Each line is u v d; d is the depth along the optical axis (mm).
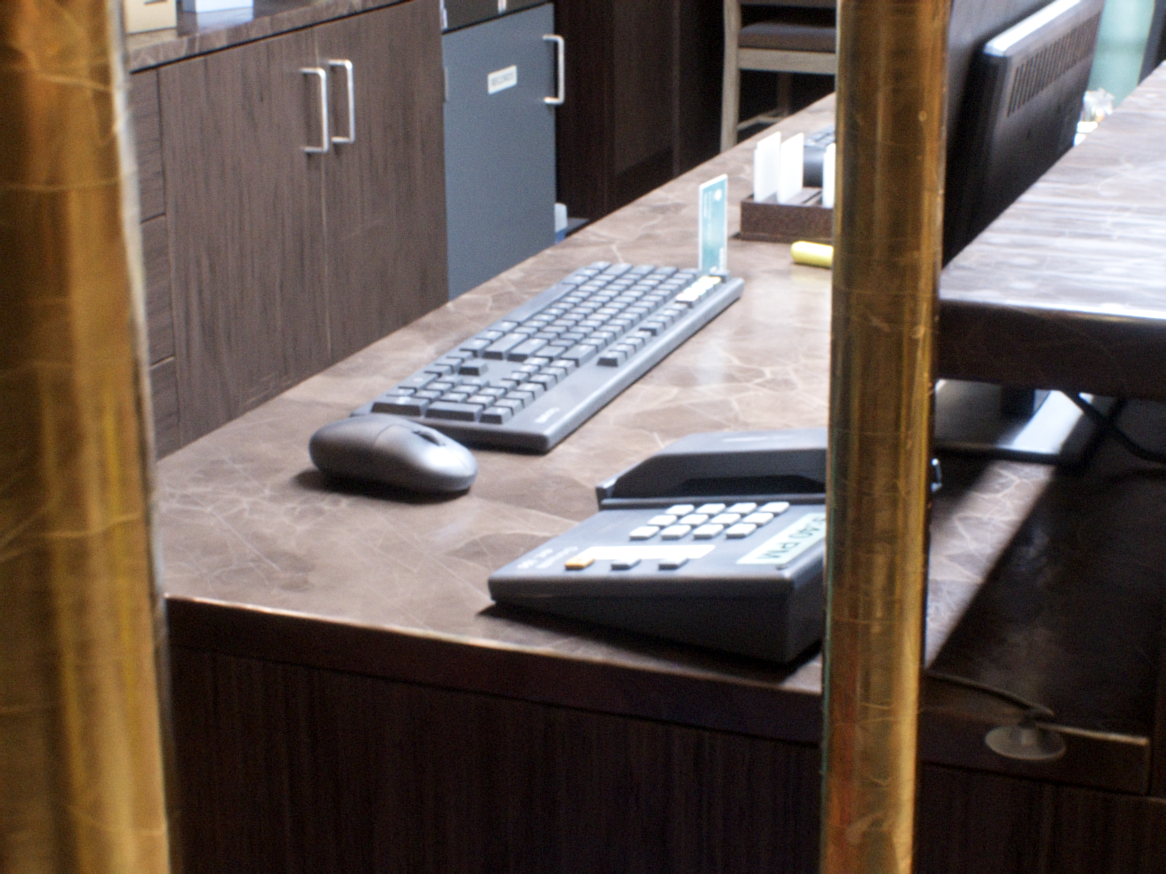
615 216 2151
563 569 1191
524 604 1203
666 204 2202
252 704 1242
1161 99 1538
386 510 1364
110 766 291
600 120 6331
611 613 1176
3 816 287
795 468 1247
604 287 1804
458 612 1209
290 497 1389
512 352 1614
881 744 819
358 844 1243
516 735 1185
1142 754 1055
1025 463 1438
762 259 1978
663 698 1141
